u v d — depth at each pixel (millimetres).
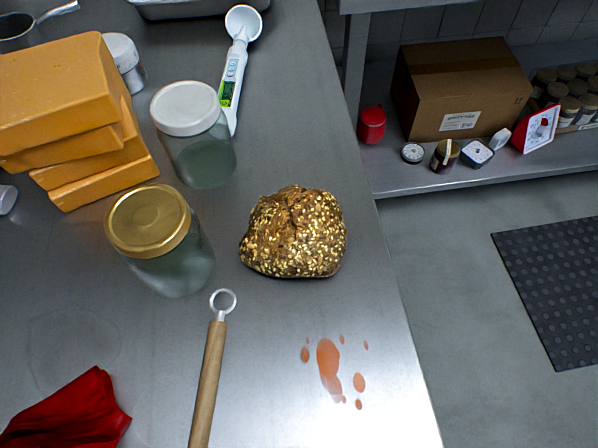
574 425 1093
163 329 376
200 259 413
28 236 430
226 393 346
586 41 1636
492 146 1329
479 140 1315
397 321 377
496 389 1143
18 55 398
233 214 441
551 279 1308
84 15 639
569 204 1465
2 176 472
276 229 389
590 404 1119
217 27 619
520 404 1122
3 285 401
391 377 351
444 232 1410
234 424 334
